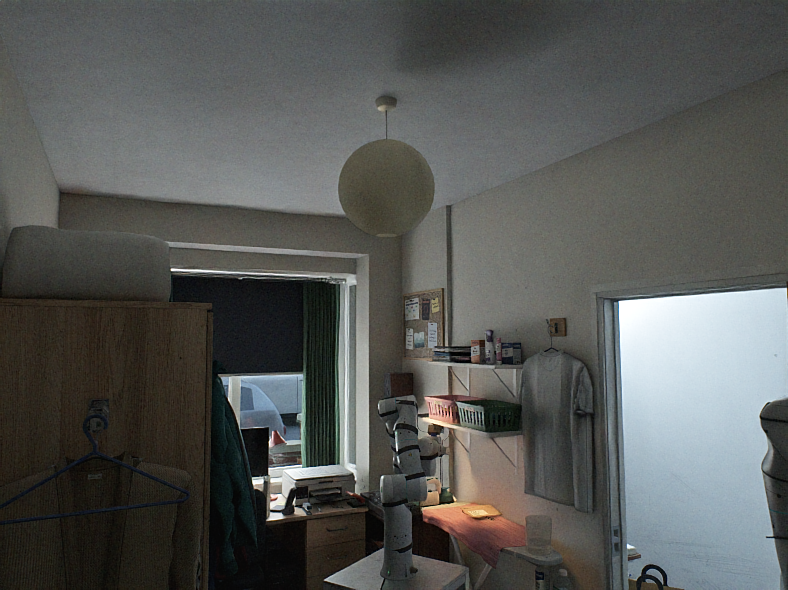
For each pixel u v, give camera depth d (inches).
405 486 100.19
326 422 175.07
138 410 62.21
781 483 49.30
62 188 132.38
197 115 89.85
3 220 70.75
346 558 149.08
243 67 74.13
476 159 112.38
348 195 79.37
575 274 108.56
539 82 78.82
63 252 62.38
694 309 136.55
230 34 66.13
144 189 133.56
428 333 155.65
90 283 62.29
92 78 77.05
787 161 74.55
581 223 107.52
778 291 119.30
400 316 171.31
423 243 160.67
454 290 147.43
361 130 96.58
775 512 49.87
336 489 158.26
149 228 143.80
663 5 60.75
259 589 150.29
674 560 139.49
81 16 62.34
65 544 52.95
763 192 77.23
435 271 154.14
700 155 85.79
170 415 63.52
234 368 168.86
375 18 62.97
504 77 77.28
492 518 121.15
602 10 61.62
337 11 61.60
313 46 68.91
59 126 94.20
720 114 83.10
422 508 131.71
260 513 133.16
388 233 86.99
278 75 76.41
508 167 117.70
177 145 103.60
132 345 62.41
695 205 86.31
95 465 55.53
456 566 104.02
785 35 66.87
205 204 148.50
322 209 154.75
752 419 123.41
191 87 79.91
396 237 172.58
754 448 122.85
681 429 138.77
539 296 117.65
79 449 59.63
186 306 64.94
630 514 151.69
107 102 84.81
